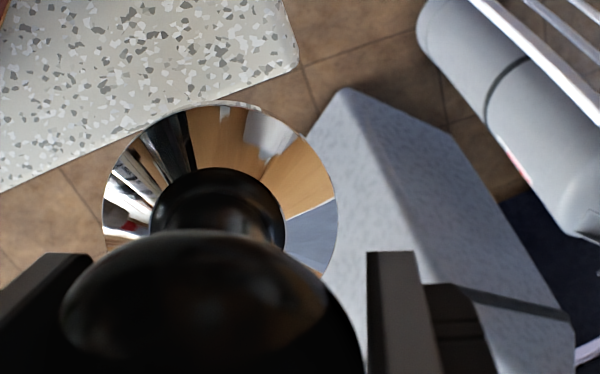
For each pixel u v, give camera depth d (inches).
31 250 55.11
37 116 7.05
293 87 50.01
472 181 50.04
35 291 2.72
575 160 30.64
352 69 50.08
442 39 44.40
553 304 40.27
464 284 34.82
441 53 44.80
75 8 6.24
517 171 63.87
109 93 7.13
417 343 2.17
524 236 59.66
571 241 57.29
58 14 6.23
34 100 6.89
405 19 47.80
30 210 51.78
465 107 55.83
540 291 40.65
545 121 33.32
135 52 6.85
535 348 33.67
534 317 36.84
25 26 6.19
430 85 53.12
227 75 7.39
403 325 2.31
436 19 45.46
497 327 33.04
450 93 54.26
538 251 57.79
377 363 2.05
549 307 39.07
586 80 56.99
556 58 23.51
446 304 2.78
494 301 34.84
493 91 37.96
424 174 44.75
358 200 43.33
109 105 7.25
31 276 2.91
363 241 41.37
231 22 6.91
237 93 49.11
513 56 37.63
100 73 6.91
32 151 7.38
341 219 44.53
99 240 56.41
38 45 6.41
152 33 6.74
